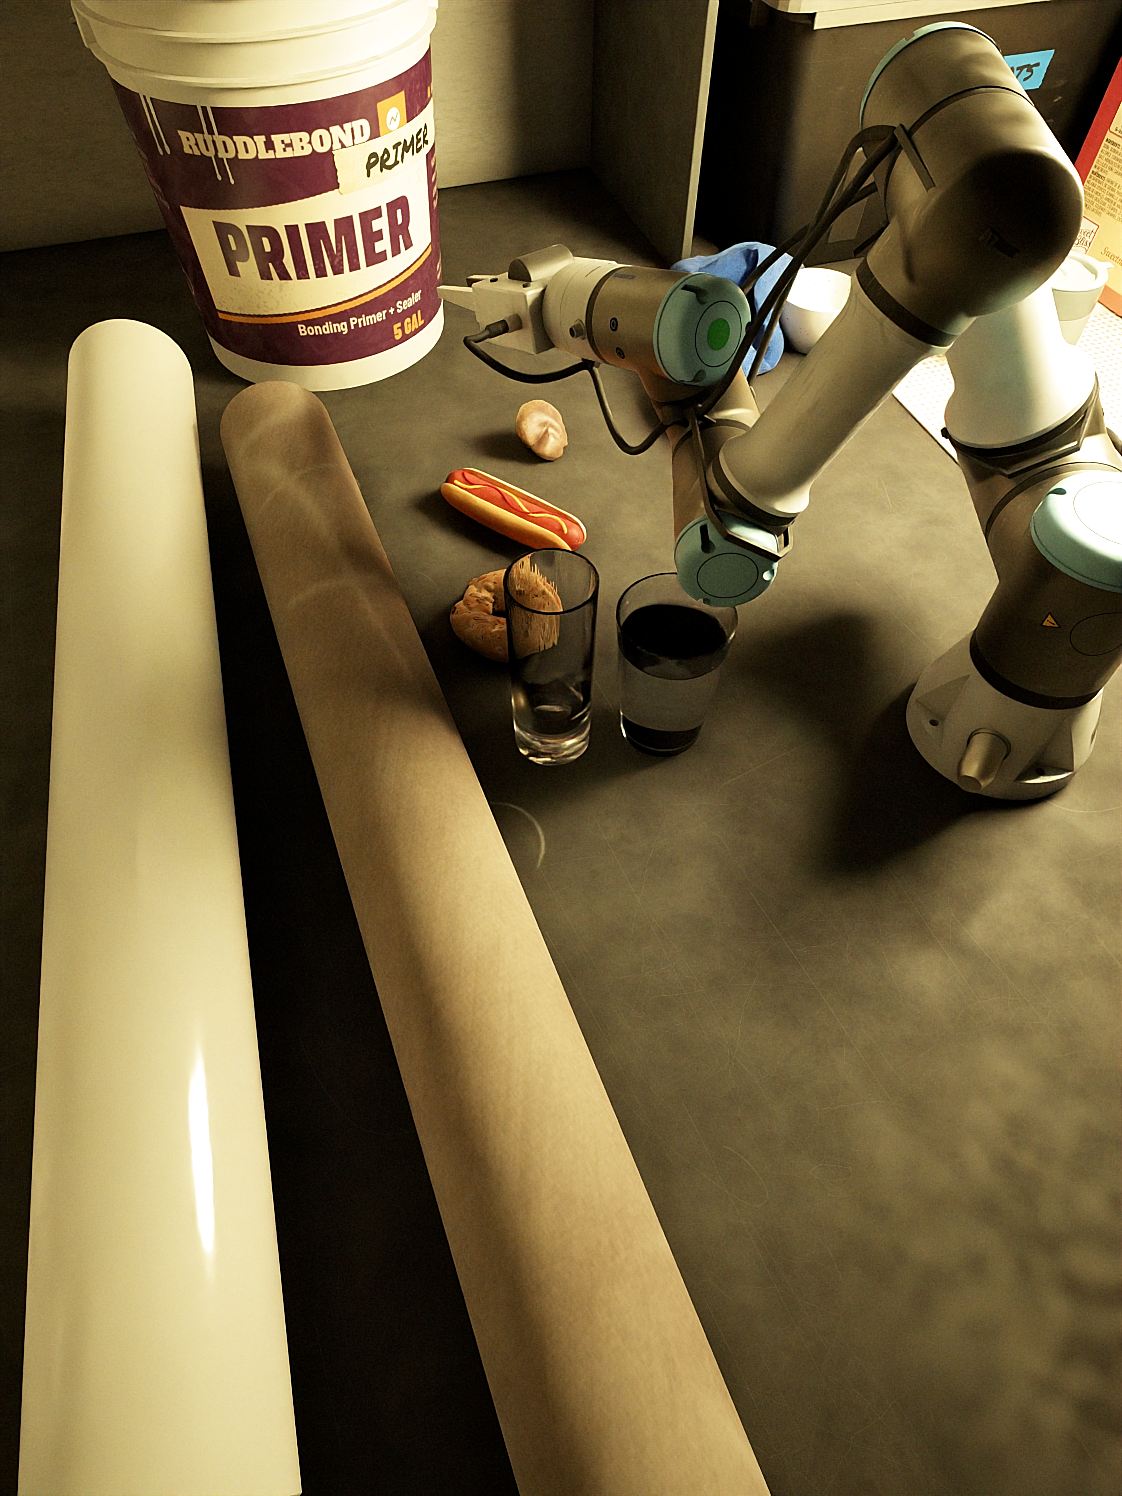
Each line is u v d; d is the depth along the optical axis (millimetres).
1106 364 990
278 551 691
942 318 444
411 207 884
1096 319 1045
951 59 453
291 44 723
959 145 407
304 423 779
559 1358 384
